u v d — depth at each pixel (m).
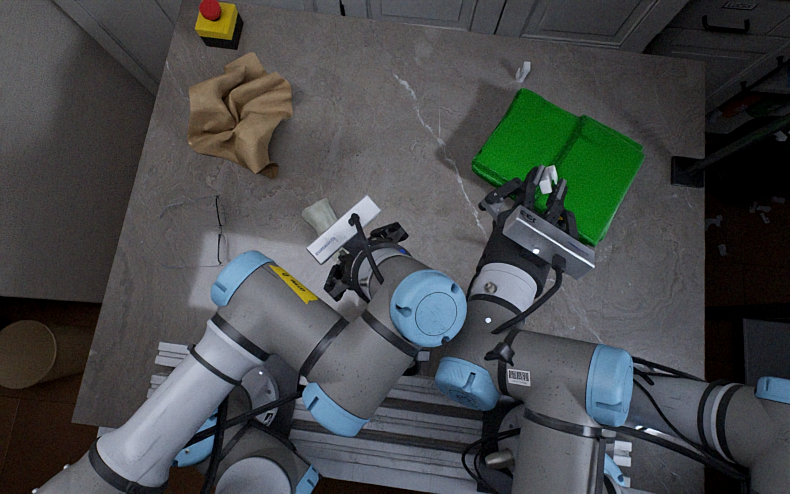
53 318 1.661
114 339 0.780
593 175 0.774
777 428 0.353
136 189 0.833
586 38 1.075
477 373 0.376
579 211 0.760
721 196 1.732
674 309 0.799
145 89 1.608
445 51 0.894
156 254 0.810
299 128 0.860
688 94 0.881
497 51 0.895
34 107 1.147
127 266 0.805
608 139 0.783
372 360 0.349
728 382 0.426
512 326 0.405
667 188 0.843
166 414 0.332
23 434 1.582
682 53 1.247
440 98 0.874
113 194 1.489
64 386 1.614
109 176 1.460
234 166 0.844
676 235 0.825
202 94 0.752
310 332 0.355
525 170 0.780
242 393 0.622
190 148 0.850
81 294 1.384
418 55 0.892
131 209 0.826
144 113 1.616
